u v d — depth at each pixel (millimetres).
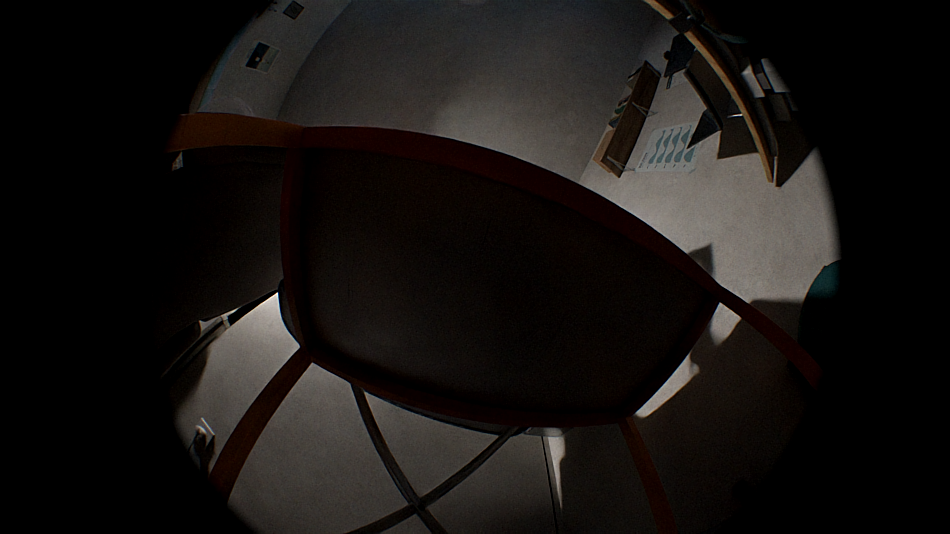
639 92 848
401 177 221
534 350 322
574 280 274
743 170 256
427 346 319
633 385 386
